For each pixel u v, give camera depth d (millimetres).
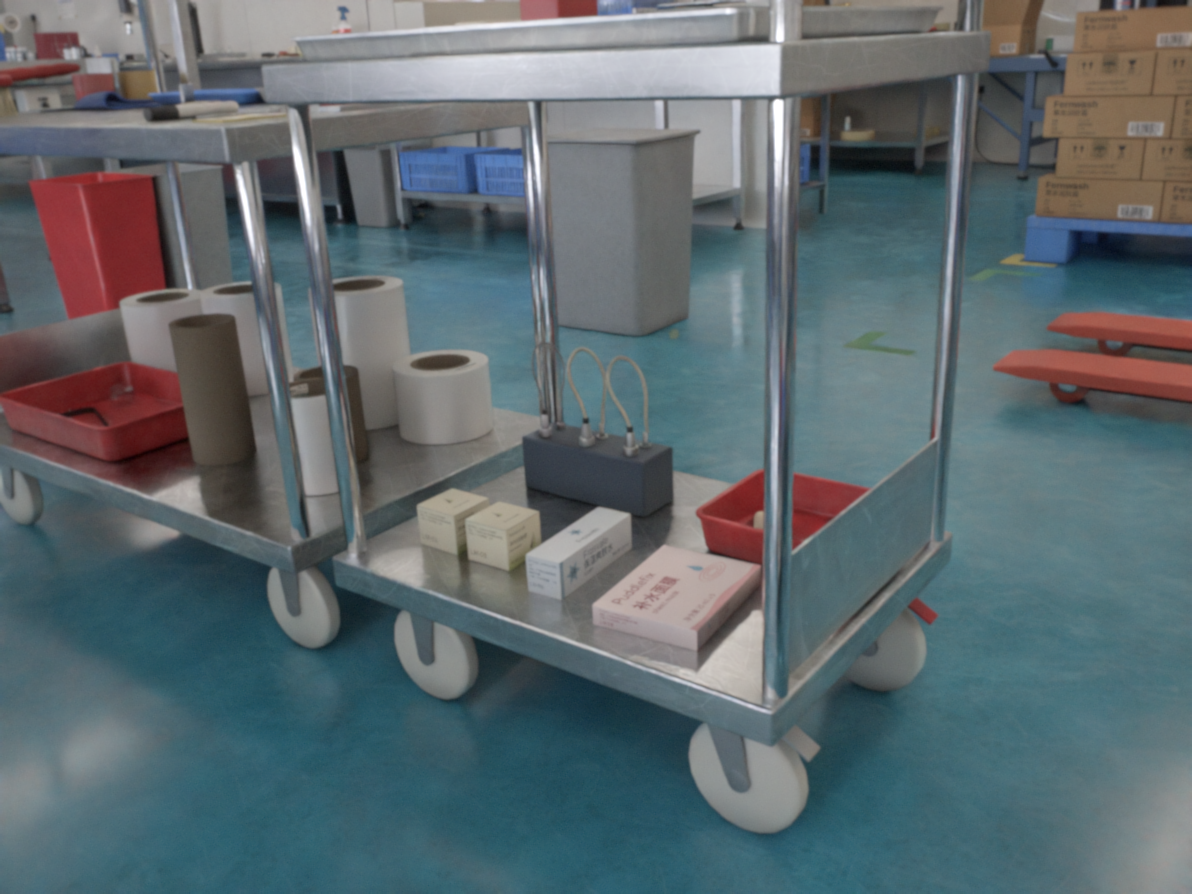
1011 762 1206
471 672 1327
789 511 928
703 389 2550
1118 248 3919
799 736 1056
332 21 5855
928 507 1249
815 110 6637
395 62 1004
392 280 1770
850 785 1182
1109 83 3488
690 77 827
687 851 1096
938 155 6812
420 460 1613
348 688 1407
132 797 1217
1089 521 1781
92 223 3243
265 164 5480
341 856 1112
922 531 1248
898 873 1055
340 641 1522
